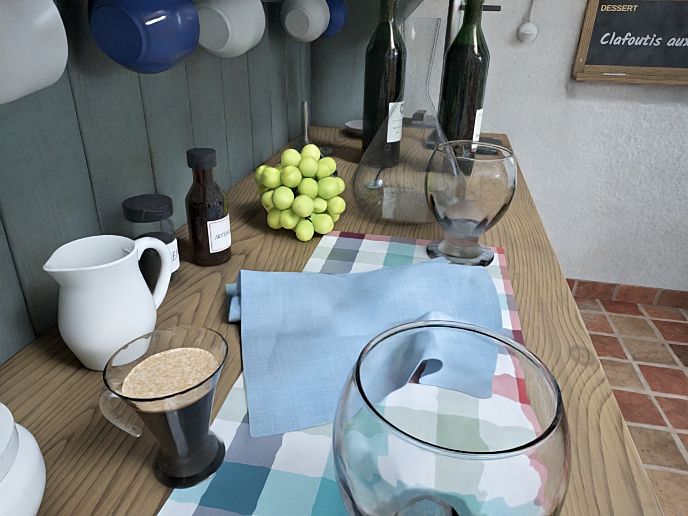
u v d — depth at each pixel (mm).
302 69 1153
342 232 674
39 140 425
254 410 371
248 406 374
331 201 667
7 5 269
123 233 552
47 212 442
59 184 452
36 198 428
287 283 493
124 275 386
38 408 372
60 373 407
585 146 2096
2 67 277
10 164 399
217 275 560
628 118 2023
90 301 377
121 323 389
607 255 2272
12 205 405
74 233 477
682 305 2297
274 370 411
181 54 452
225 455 336
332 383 400
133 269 394
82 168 478
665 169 2076
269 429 355
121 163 535
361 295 505
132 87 541
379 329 468
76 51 456
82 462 330
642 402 1739
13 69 281
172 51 439
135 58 426
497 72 2040
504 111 2099
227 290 528
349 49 1185
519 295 538
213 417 367
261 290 478
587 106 2032
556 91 2030
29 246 426
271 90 965
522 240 668
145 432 353
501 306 515
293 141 1127
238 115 824
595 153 2101
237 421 363
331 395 385
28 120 412
